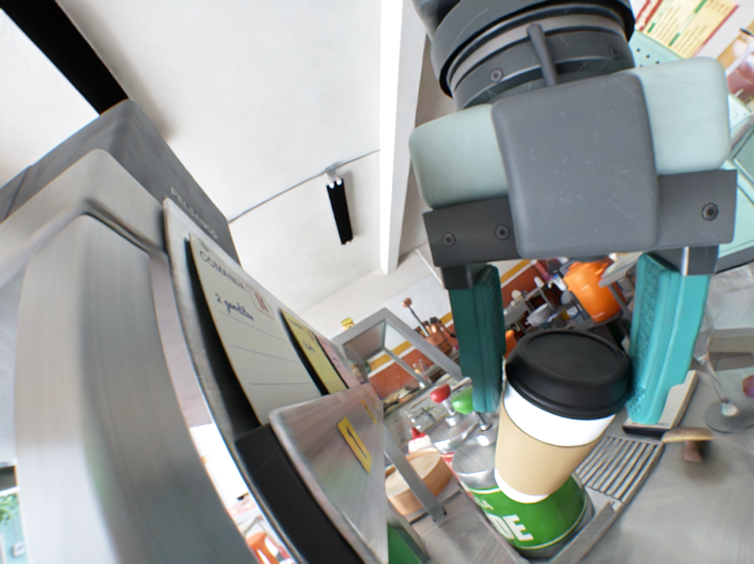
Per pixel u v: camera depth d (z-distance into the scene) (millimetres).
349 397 144
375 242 3887
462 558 222
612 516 147
